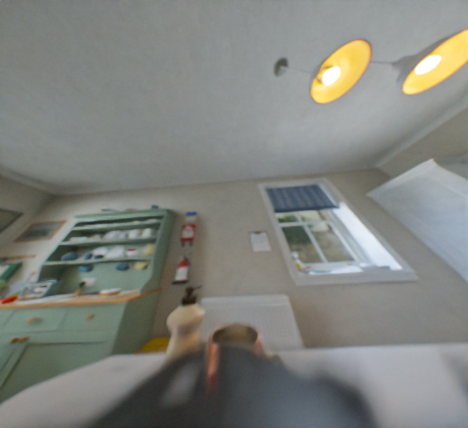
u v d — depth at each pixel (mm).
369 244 1494
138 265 1223
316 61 1000
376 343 947
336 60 574
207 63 977
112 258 1288
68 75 994
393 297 1104
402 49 967
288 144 1712
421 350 240
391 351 242
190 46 896
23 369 725
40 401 188
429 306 1050
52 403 184
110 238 1479
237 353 60
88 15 766
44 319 861
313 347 958
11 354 764
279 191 2147
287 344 903
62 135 1427
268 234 1571
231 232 1629
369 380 190
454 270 1192
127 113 1261
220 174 2213
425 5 799
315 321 1047
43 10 743
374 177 2057
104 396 190
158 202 2085
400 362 217
